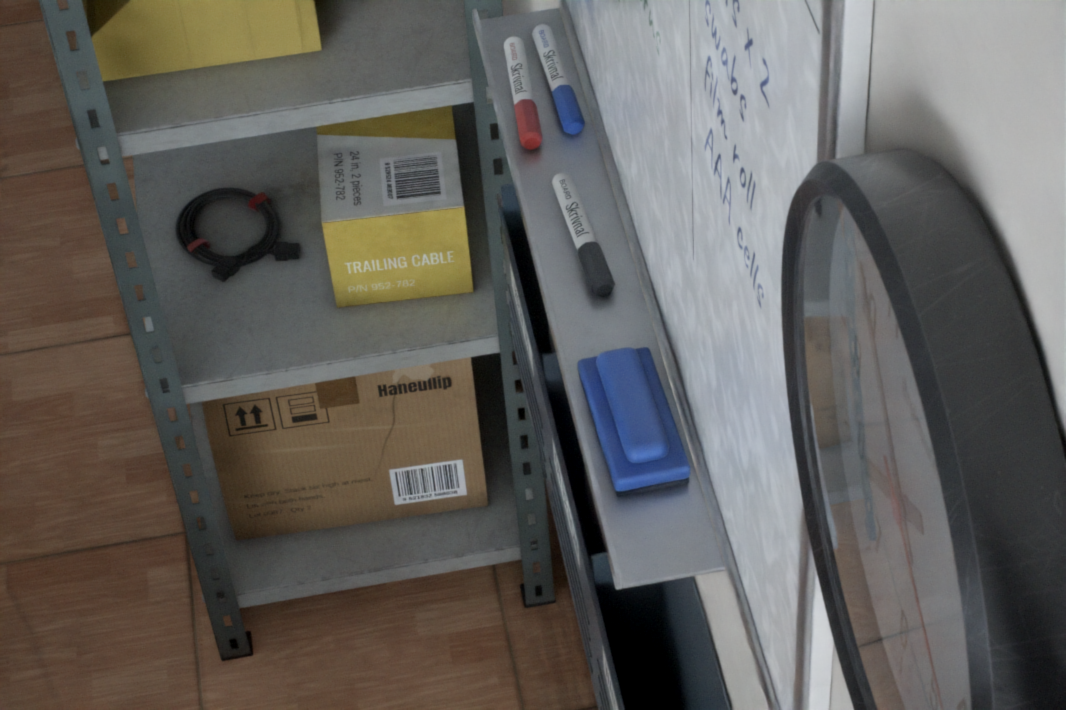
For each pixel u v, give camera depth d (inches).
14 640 116.58
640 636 78.56
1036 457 29.08
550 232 65.83
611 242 65.39
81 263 135.86
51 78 148.22
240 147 111.20
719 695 66.59
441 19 93.27
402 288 102.57
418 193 99.99
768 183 43.84
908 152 33.18
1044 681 29.40
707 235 52.24
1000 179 30.35
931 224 30.87
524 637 114.91
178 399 100.68
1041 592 29.07
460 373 106.99
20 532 121.57
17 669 115.29
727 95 46.65
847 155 37.59
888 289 30.34
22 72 148.82
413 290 102.73
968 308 29.83
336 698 112.96
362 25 93.28
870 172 32.39
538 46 71.03
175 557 119.78
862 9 35.38
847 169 32.67
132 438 125.83
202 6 89.75
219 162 110.51
